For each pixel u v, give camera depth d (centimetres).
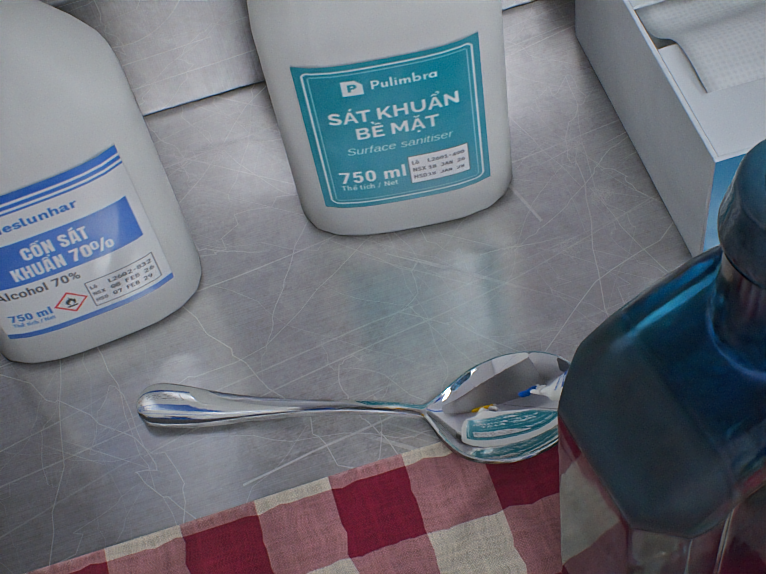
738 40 50.0
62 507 50.4
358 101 48.6
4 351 53.4
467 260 54.7
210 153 59.4
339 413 50.6
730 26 50.7
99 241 49.0
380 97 48.6
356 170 51.9
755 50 49.7
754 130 47.9
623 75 55.3
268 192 57.8
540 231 55.1
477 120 50.9
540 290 53.5
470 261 54.6
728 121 48.3
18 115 43.7
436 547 47.8
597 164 56.7
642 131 55.0
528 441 48.6
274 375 52.6
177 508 49.9
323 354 52.9
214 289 55.3
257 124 60.1
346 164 51.5
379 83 47.9
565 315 52.7
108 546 49.3
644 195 55.5
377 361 52.5
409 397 51.4
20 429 52.6
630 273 53.4
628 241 54.3
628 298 52.8
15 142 44.1
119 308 52.6
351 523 48.7
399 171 52.2
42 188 45.8
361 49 46.5
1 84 42.9
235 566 48.2
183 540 49.0
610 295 53.0
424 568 47.4
